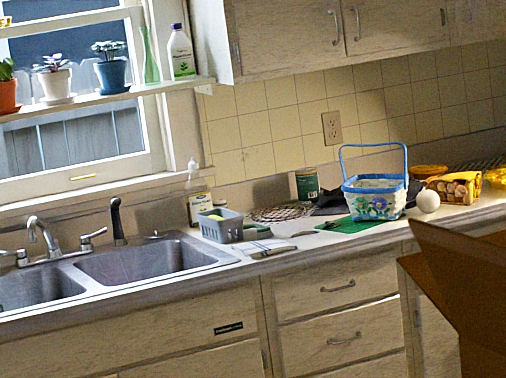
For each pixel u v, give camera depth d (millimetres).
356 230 3851
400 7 4084
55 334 3482
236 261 3681
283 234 3937
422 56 4499
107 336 3540
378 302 3857
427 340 3941
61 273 3849
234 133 4265
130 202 4165
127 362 3573
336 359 3826
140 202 4178
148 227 4178
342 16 4014
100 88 4015
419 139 4537
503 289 1355
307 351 3785
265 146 4313
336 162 4406
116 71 3938
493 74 4622
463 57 4564
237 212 3964
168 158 4208
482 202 3994
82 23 4067
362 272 3821
